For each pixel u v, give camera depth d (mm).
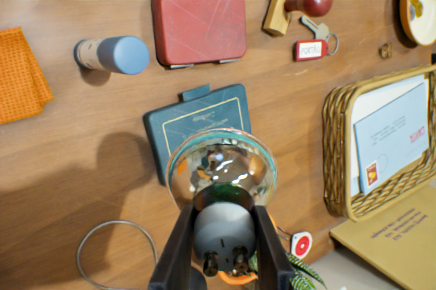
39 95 293
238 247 150
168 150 359
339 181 498
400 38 560
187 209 164
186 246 141
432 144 642
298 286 304
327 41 471
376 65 540
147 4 338
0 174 299
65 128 320
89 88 324
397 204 602
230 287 466
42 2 291
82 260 352
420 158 655
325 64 481
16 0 280
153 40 348
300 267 325
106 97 334
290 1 391
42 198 321
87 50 279
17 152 303
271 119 449
